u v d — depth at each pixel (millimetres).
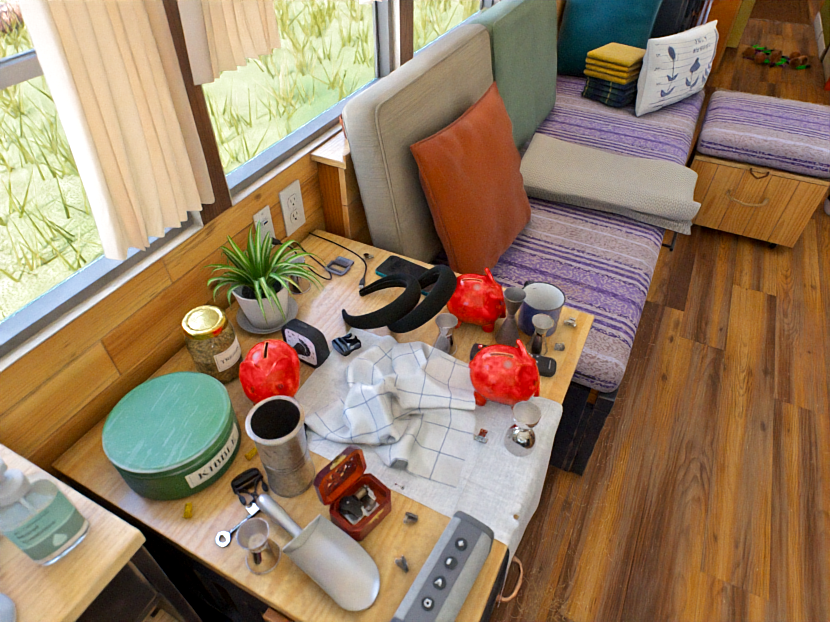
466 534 703
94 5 663
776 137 2010
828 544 1364
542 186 1644
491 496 819
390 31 1414
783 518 1414
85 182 749
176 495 809
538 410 838
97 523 631
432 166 1190
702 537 1378
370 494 804
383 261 1249
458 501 814
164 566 993
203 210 988
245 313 1054
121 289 882
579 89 2383
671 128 2098
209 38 842
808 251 2271
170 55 772
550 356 1031
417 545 766
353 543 746
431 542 769
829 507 1436
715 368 1795
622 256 1494
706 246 2298
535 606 1258
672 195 1629
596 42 2371
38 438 831
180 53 841
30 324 784
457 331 1081
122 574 637
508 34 1609
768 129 2055
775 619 1238
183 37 837
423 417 924
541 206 1677
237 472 851
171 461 771
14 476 534
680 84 2148
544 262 1472
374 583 725
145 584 682
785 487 1479
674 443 1582
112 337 896
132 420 822
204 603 1032
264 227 1158
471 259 1312
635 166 1752
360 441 866
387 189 1199
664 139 2028
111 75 720
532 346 1026
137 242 850
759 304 2027
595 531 1389
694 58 2121
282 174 1165
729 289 2091
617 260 1480
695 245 2303
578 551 1352
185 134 861
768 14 4894
